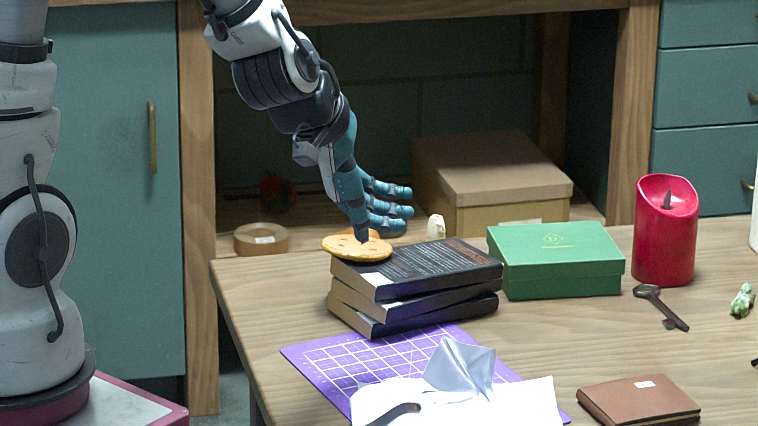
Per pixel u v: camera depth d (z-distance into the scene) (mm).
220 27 1899
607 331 2337
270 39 1909
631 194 3747
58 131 1841
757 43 3691
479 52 4196
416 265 2340
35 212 1828
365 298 2303
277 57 1925
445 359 2101
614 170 3748
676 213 2437
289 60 1927
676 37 3637
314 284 2452
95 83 3408
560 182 3825
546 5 3568
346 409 2142
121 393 1957
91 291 3555
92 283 3549
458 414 2088
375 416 2085
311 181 4219
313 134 1989
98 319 3579
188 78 3449
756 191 2544
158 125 3464
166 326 3617
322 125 1987
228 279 2463
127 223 3521
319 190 4113
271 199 3949
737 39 3669
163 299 3594
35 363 1861
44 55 1816
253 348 2284
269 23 1909
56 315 1853
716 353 2286
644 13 3609
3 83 1787
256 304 2396
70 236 1871
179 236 3554
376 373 2223
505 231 2490
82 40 3373
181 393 3798
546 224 2513
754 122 3754
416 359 2257
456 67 4197
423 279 2301
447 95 4217
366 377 2213
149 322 3605
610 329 2343
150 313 3599
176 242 3557
